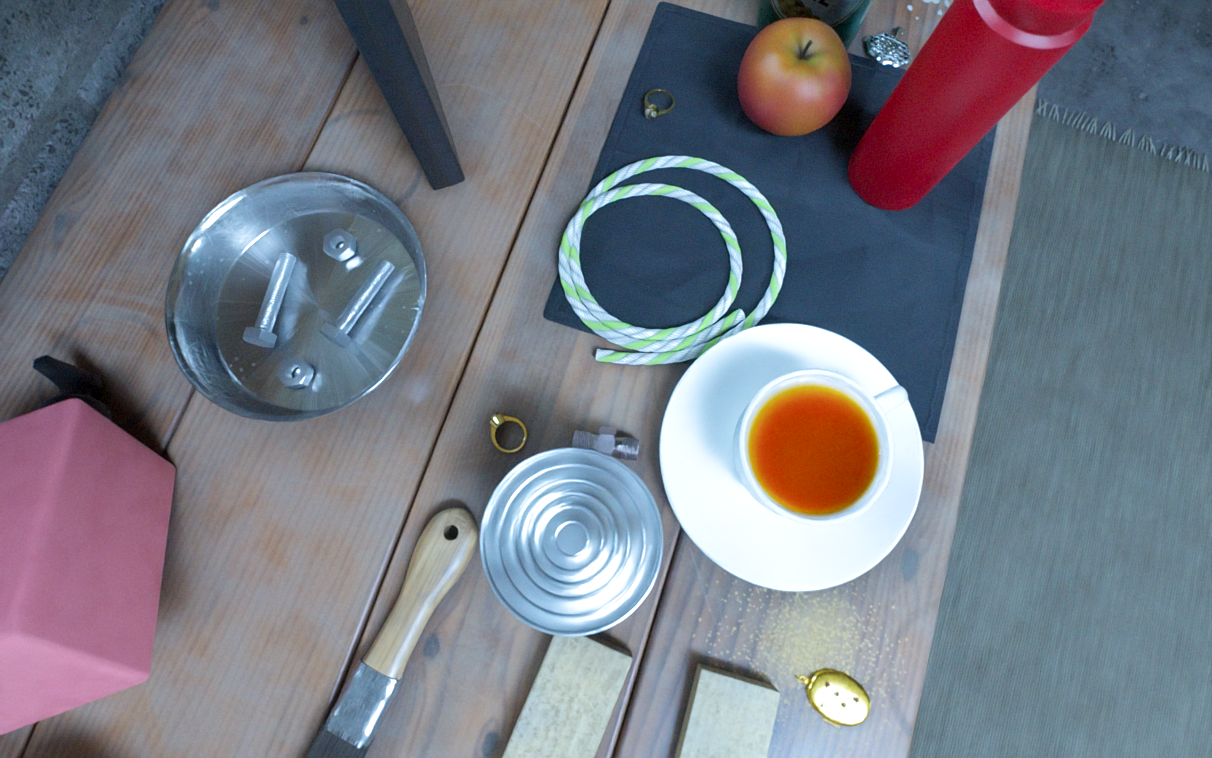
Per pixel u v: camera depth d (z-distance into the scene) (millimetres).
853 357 371
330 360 378
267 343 367
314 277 391
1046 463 1244
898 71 440
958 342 395
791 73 365
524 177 420
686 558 364
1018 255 1347
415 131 355
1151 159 1406
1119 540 1206
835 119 431
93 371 388
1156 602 1179
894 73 439
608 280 402
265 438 379
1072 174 1396
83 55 417
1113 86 1456
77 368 367
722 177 414
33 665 256
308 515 368
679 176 418
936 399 384
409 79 317
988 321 398
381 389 386
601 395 386
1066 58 1474
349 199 388
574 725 328
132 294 400
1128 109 1442
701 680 334
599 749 340
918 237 409
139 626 301
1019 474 1238
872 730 342
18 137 392
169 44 444
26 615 247
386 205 372
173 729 341
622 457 366
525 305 399
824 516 314
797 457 321
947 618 1176
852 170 409
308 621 355
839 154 424
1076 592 1183
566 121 430
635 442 364
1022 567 1195
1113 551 1200
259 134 428
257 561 362
